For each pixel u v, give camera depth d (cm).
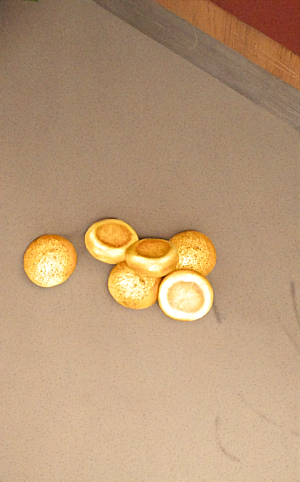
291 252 118.5
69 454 109.6
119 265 115.0
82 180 121.5
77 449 109.8
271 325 115.2
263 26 104.7
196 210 120.3
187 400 111.9
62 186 121.2
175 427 110.8
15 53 127.8
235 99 125.8
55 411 111.3
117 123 124.4
